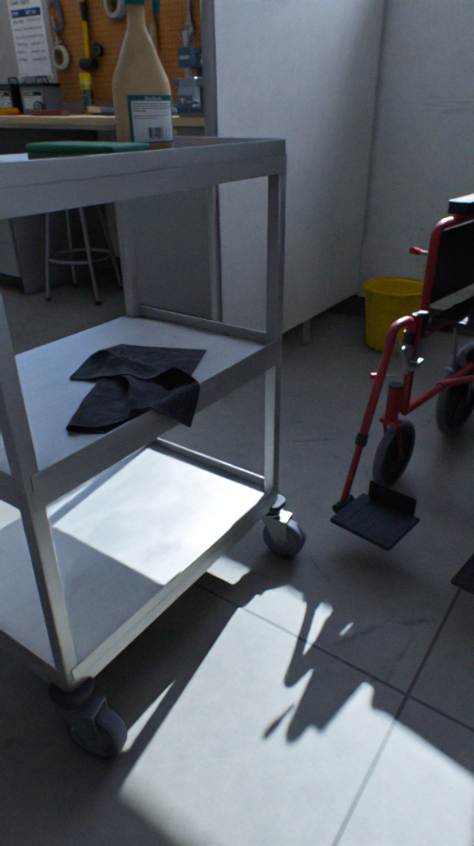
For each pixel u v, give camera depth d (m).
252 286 2.096
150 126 0.979
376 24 2.332
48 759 0.949
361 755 0.948
